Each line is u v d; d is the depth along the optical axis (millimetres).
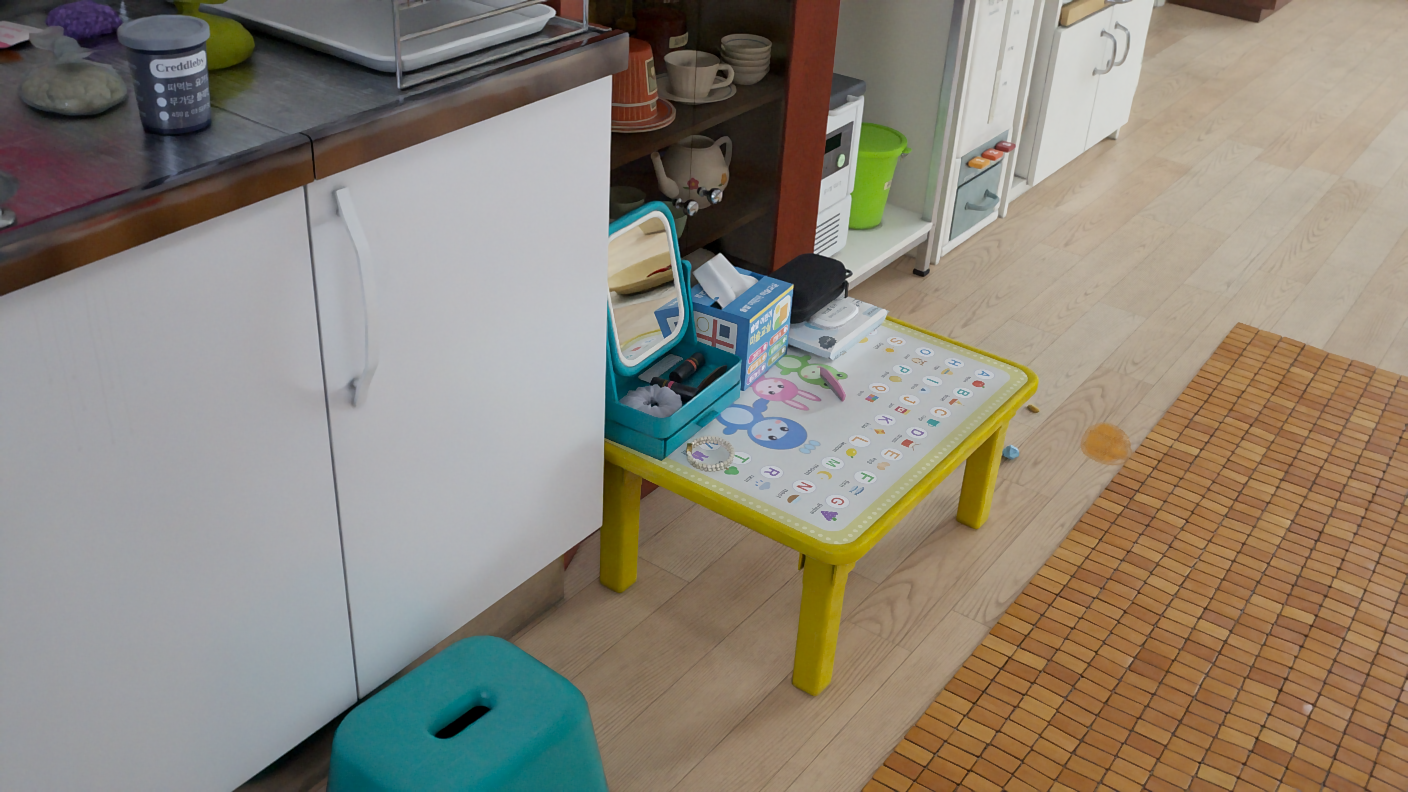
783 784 1714
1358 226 3381
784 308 2031
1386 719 1865
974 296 2914
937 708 1837
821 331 2101
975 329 2786
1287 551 2187
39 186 1096
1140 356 2730
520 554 1737
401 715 1530
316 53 1418
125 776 1305
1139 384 2633
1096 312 2885
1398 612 2068
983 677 1894
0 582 1114
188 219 1126
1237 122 4001
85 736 1246
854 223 2843
